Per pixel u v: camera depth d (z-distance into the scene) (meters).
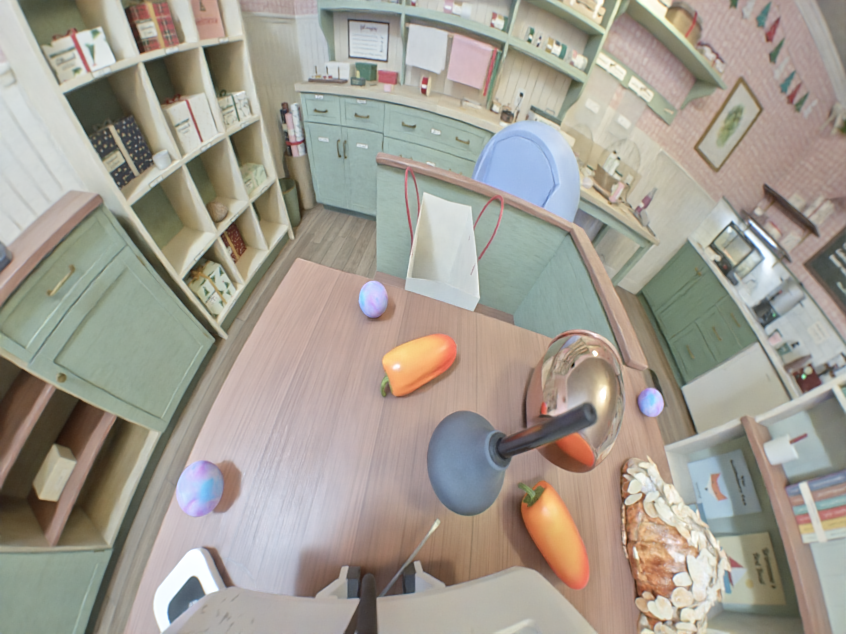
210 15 0.547
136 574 0.453
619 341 0.285
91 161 0.319
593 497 0.169
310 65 1.445
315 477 0.154
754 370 0.795
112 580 0.395
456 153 1.296
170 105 0.547
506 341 0.254
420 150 1.334
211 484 0.115
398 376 0.173
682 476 0.603
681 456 0.654
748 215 0.958
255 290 1.320
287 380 0.189
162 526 0.104
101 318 0.422
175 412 0.803
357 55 1.362
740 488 0.390
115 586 0.391
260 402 0.174
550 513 0.129
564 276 0.472
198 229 0.897
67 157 0.303
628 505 0.155
